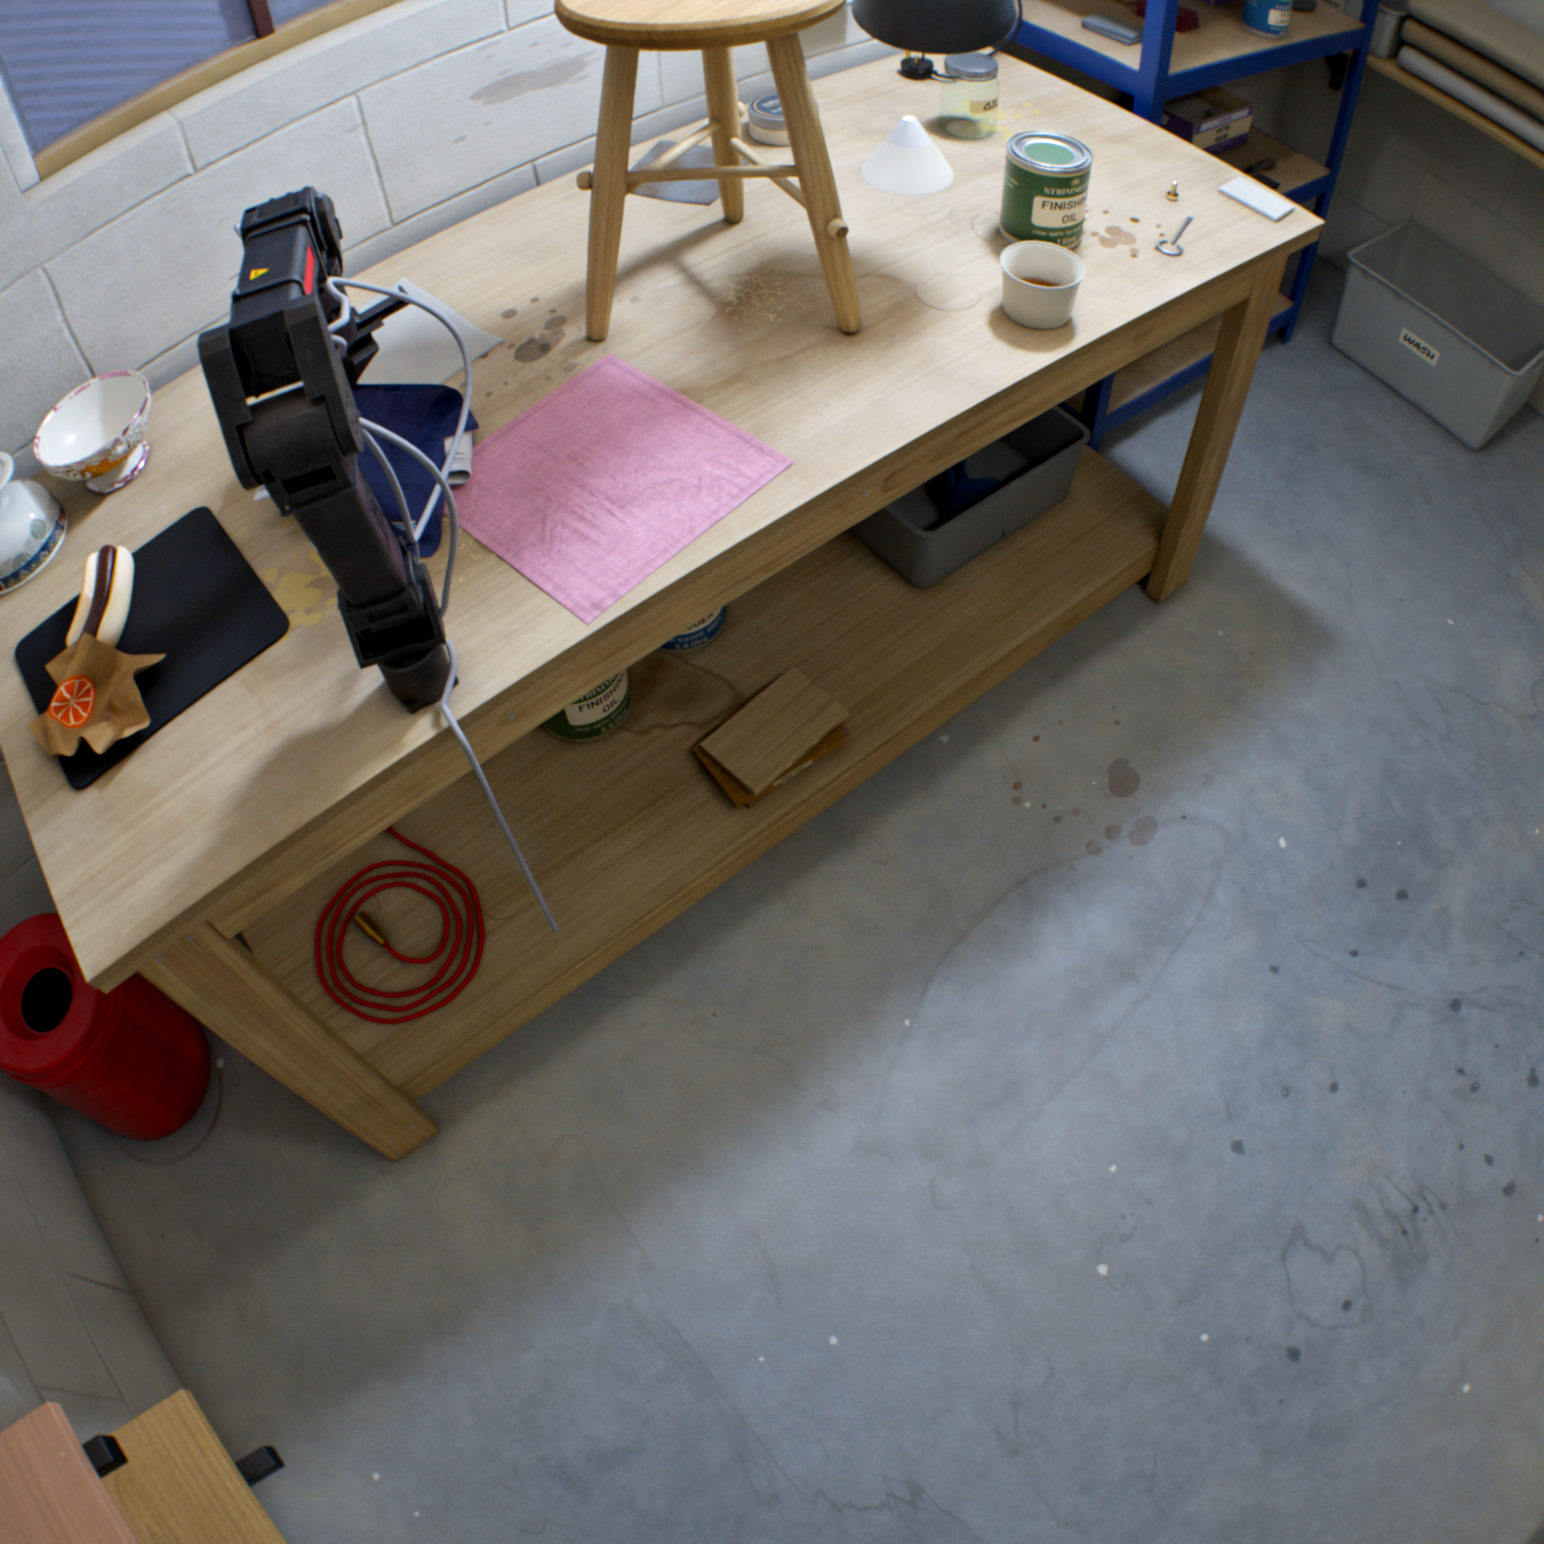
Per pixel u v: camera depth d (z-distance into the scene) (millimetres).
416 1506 1395
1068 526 2078
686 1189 1649
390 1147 1623
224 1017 1141
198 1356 1499
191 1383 1475
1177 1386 1457
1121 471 2149
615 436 1211
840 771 1834
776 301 1326
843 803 1965
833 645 1956
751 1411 1477
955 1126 1683
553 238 1425
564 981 1709
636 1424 1469
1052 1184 1630
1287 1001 1751
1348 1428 1390
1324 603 2154
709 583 1201
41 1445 630
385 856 1784
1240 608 2151
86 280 1155
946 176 1458
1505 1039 1684
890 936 1843
